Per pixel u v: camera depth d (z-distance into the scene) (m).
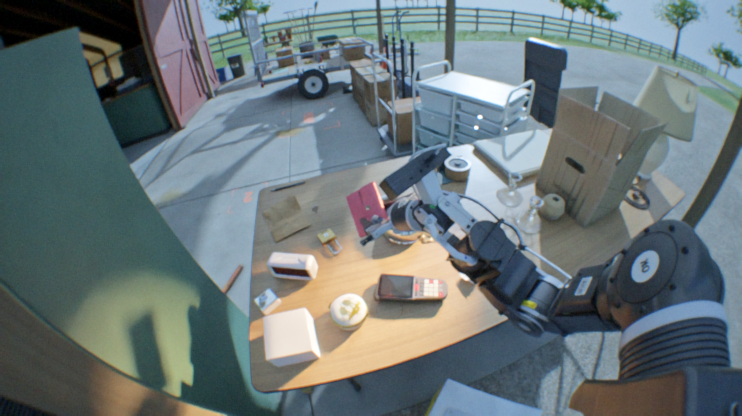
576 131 0.686
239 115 3.808
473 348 1.104
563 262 0.648
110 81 4.017
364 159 2.506
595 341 0.999
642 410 0.067
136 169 2.728
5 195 0.120
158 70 2.969
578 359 0.950
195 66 4.346
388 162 1.103
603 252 0.650
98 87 3.983
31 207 0.175
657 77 0.684
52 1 1.235
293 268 0.633
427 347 0.512
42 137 0.209
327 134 2.985
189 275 0.665
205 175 2.464
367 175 1.036
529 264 0.340
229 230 1.820
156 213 0.578
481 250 0.335
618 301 0.163
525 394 0.879
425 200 0.385
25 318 0.075
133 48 3.648
